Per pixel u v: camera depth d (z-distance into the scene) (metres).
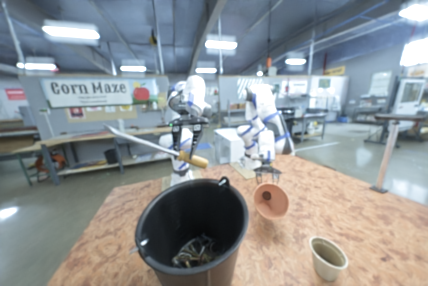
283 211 0.556
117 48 6.063
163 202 0.466
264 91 0.786
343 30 4.473
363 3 3.952
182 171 0.885
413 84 3.520
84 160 3.073
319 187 0.844
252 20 4.629
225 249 0.504
